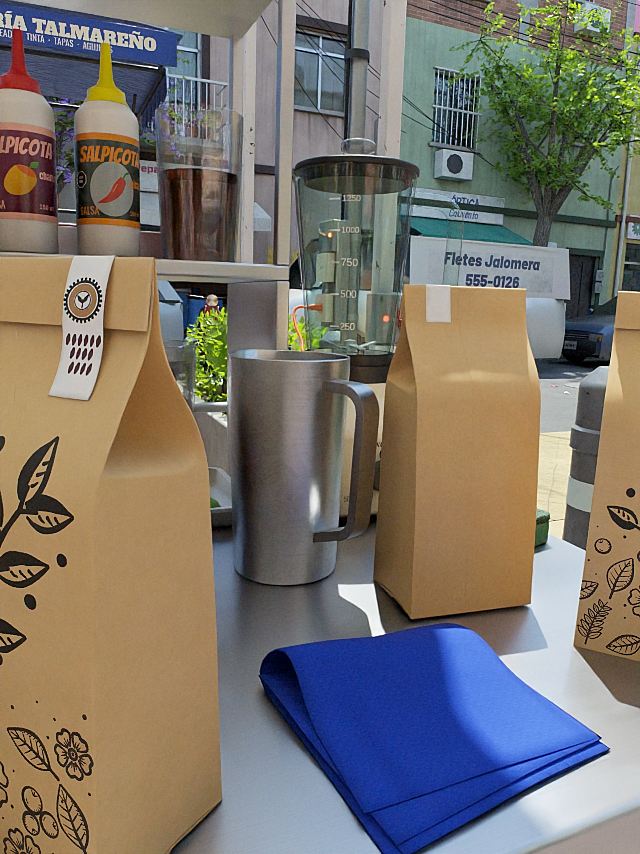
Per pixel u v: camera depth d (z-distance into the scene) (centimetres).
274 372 49.9
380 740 34.2
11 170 54.8
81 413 22.6
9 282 25.5
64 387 23.4
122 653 23.2
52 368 24.1
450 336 49.1
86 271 23.3
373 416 48.8
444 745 33.9
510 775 32.0
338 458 54.3
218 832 28.7
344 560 60.0
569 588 55.3
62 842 23.8
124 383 22.4
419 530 47.8
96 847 23.0
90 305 23.0
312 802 30.6
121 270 22.8
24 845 25.0
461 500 48.4
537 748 33.9
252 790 31.3
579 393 113.4
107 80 58.3
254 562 54.2
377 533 54.8
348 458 67.9
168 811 26.7
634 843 31.3
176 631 25.9
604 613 44.6
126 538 22.7
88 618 21.8
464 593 49.6
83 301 23.2
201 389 375.0
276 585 54.3
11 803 25.1
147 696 24.7
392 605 51.3
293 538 53.1
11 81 54.5
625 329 44.4
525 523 50.4
